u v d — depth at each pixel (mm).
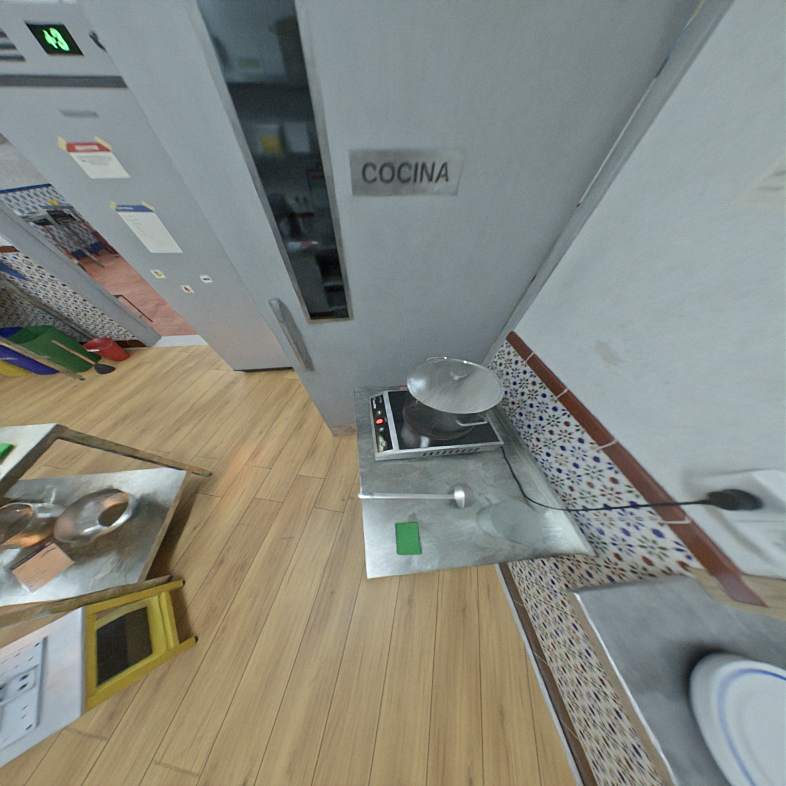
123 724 857
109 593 879
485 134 427
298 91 356
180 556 1206
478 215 543
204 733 844
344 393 1172
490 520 685
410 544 617
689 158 368
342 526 1301
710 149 346
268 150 406
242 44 317
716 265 355
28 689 625
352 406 1309
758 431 336
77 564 1018
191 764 802
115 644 836
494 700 894
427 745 827
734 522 346
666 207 401
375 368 1020
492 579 1143
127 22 296
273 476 1497
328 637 1008
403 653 977
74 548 1059
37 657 672
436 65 354
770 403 322
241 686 917
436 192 492
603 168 482
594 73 381
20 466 697
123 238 1101
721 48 325
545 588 838
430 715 871
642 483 479
